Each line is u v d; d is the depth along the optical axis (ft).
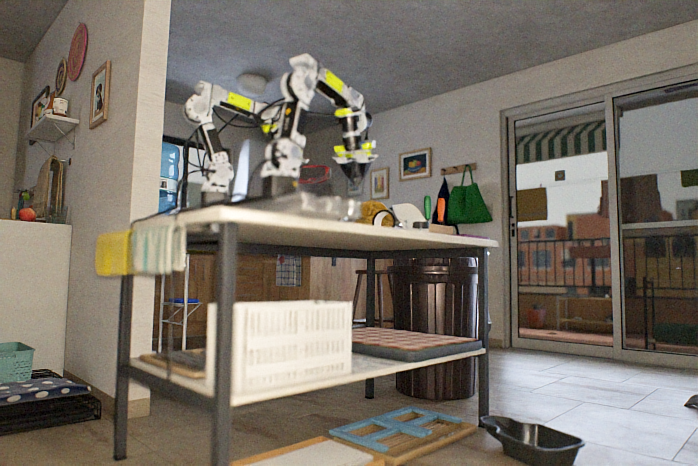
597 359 11.581
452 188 14.376
